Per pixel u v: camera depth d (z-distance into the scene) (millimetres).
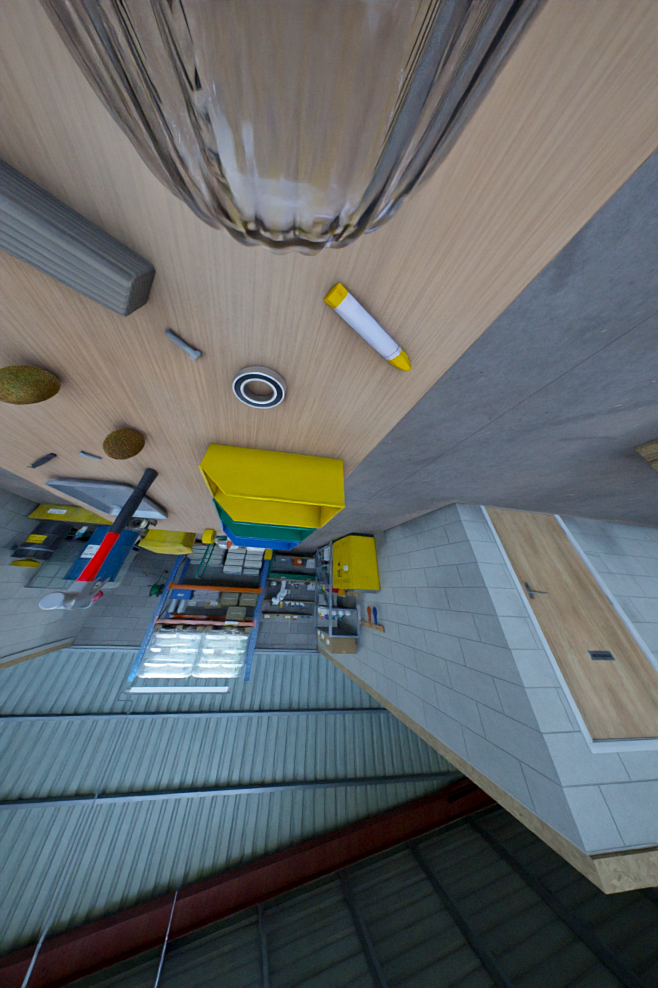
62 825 3736
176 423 375
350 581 3509
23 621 3560
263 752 4585
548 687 1635
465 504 2542
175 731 4530
